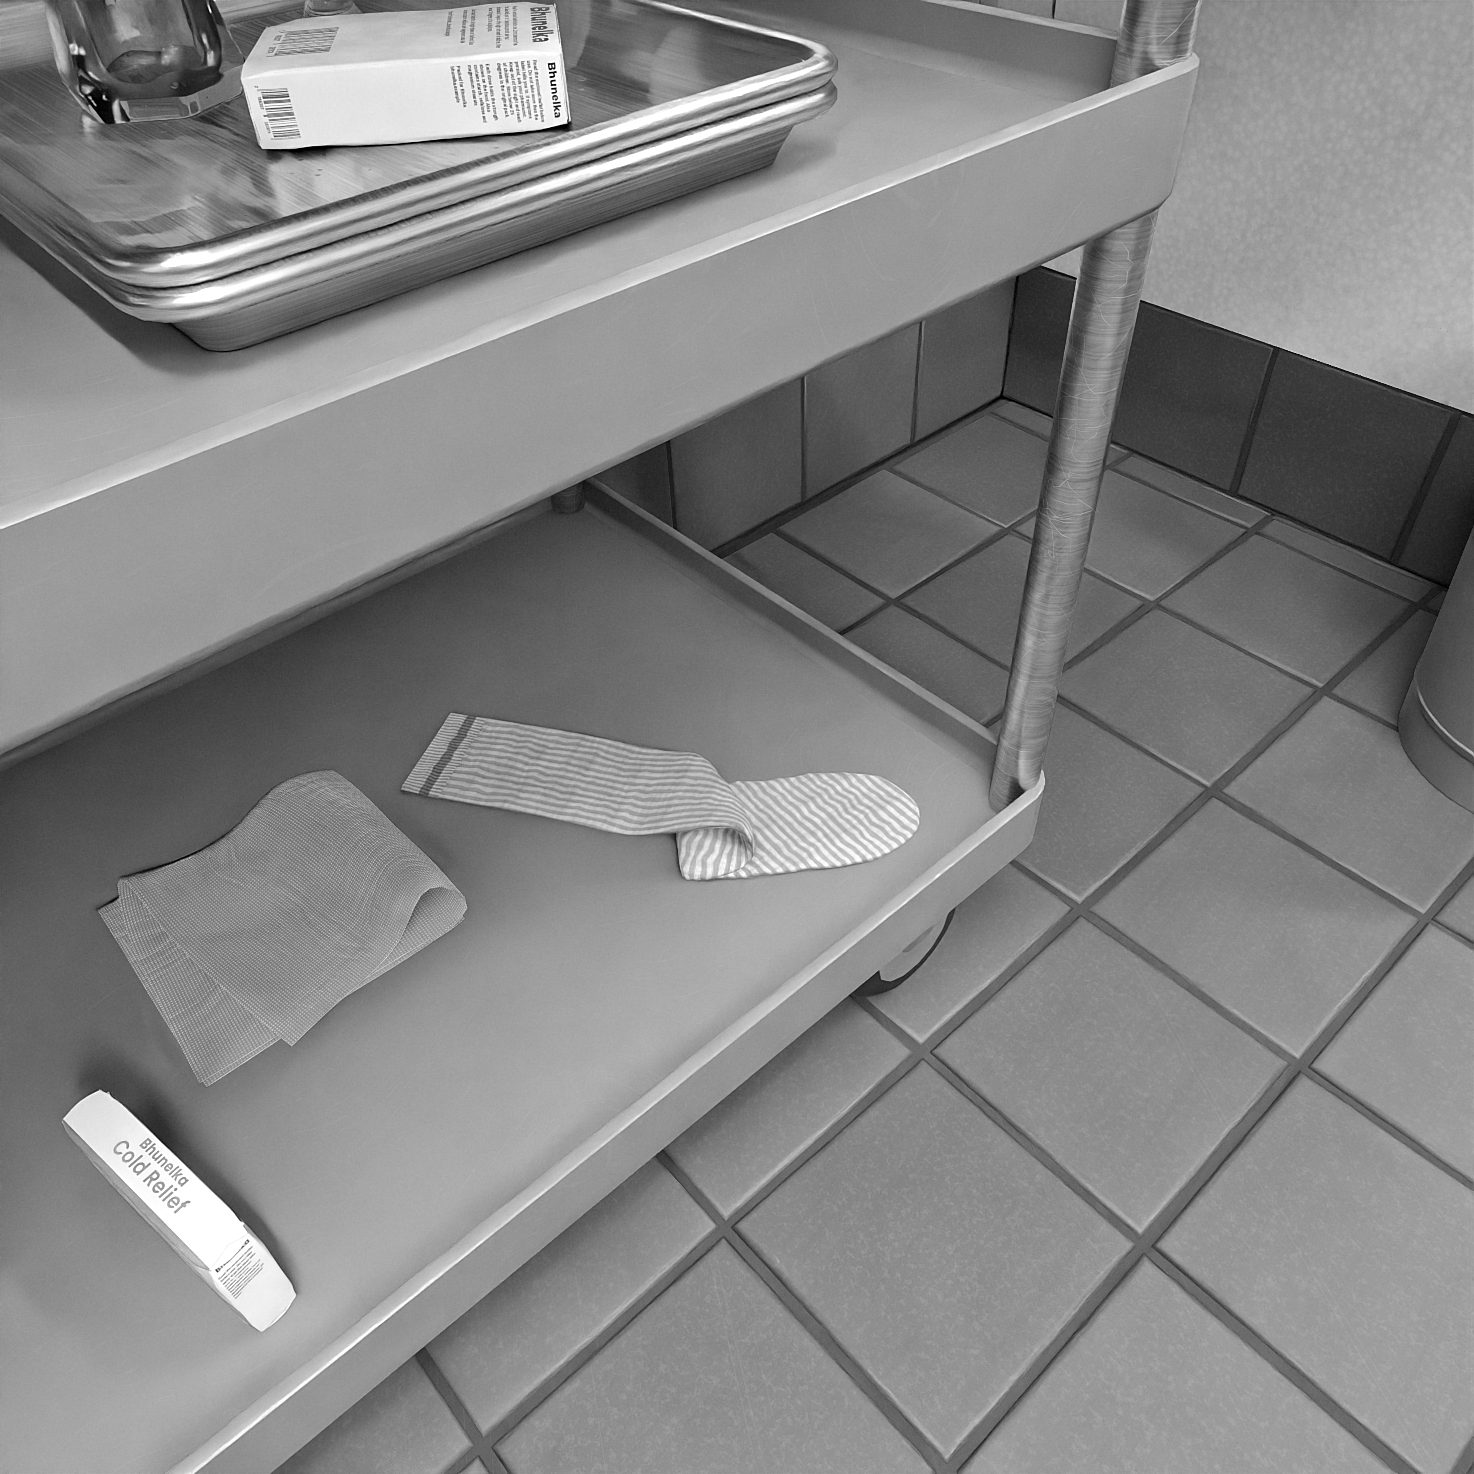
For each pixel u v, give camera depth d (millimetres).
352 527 261
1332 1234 623
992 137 343
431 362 254
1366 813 835
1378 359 965
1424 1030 709
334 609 807
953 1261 620
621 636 776
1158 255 1067
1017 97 440
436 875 592
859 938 567
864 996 718
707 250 290
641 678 744
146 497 227
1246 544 1073
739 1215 645
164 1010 571
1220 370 1075
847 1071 703
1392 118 874
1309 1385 574
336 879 612
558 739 701
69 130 422
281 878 619
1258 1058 699
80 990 588
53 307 333
